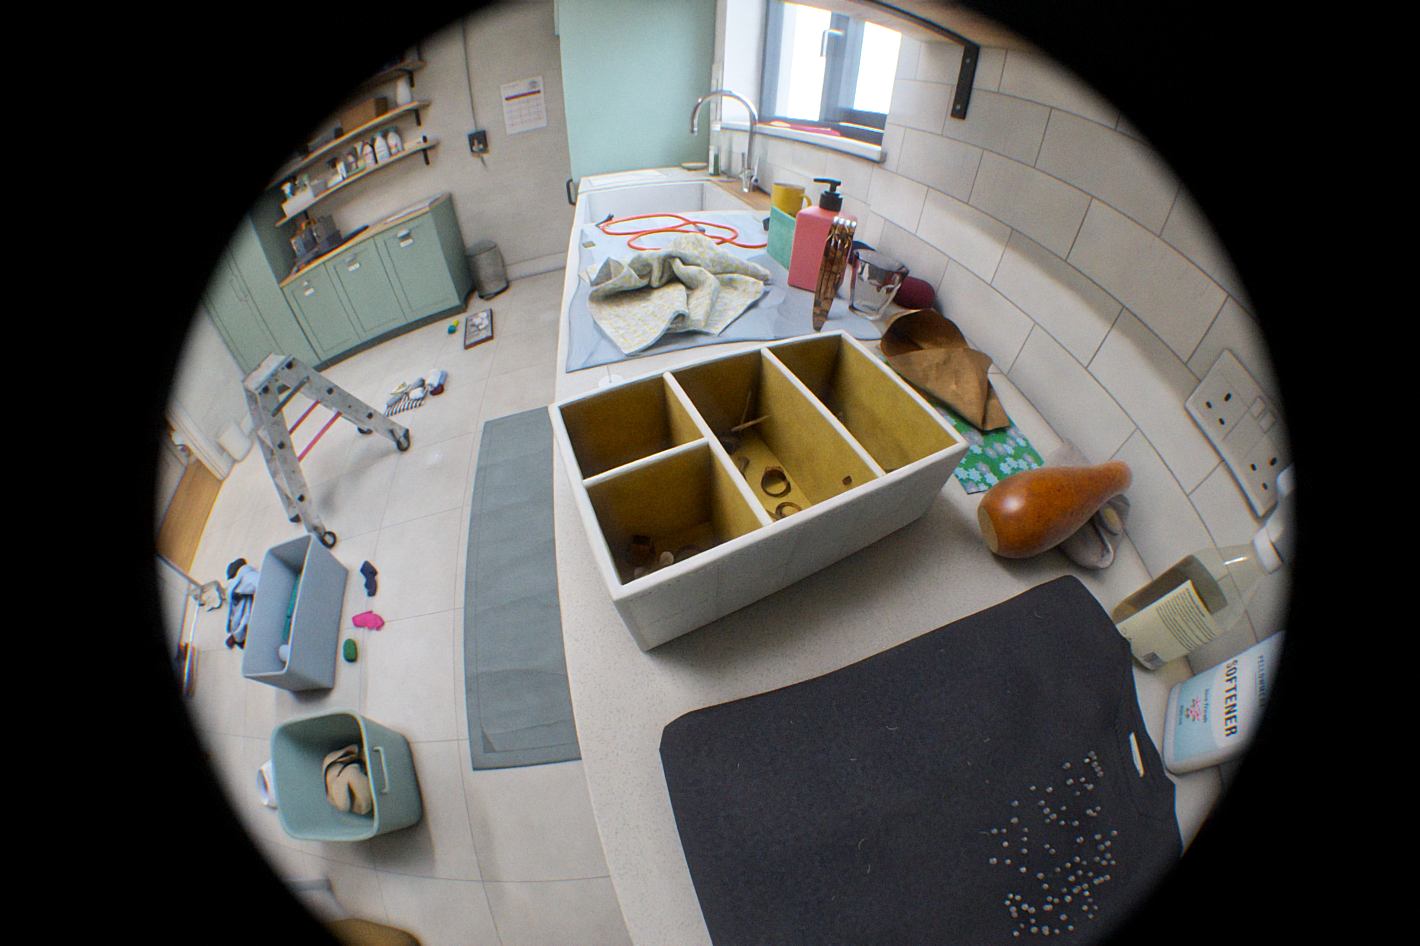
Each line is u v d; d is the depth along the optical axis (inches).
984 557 12.12
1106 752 6.35
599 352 17.32
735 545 7.88
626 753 8.67
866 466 9.41
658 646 10.26
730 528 10.41
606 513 9.63
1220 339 6.01
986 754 6.52
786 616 10.87
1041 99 7.76
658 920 6.30
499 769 35.68
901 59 13.24
